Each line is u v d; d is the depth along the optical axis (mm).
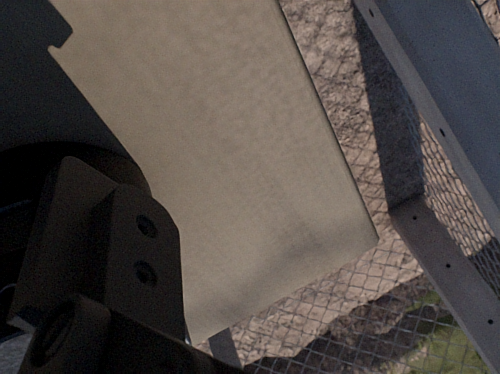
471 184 695
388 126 1375
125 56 121
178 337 84
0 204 114
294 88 146
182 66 128
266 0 123
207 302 212
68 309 74
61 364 63
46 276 80
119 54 120
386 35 698
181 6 117
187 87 133
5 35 109
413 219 1625
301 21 1049
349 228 208
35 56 114
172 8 117
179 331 85
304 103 151
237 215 178
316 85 1186
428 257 1538
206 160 154
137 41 120
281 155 164
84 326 66
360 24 1105
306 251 210
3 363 96
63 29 112
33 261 81
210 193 165
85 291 82
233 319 229
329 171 178
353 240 216
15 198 114
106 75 123
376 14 688
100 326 68
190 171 155
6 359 96
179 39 123
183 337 97
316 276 227
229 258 195
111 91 127
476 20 643
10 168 121
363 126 1340
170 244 100
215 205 170
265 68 137
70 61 117
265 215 183
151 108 134
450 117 647
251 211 179
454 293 1451
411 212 1641
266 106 147
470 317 1400
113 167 132
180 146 147
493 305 1395
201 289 203
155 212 103
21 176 119
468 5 647
